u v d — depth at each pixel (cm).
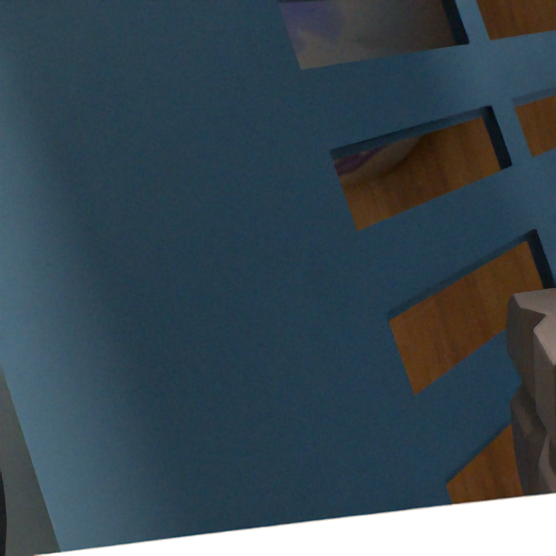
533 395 10.4
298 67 17.8
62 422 12.3
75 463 12.2
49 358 12.4
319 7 27.4
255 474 14.3
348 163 29.9
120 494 12.6
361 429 16.2
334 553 5.6
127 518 12.5
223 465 13.9
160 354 13.7
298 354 15.6
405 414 17.1
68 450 12.2
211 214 15.1
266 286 15.5
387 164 31.6
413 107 20.1
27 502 11.9
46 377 12.3
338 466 15.5
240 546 5.8
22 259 12.5
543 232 22.5
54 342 12.5
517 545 5.4
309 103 17.7
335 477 15.4
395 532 5.7
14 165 12.8
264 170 16.3
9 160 12.8
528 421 10.7
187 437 13.6
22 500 11.9
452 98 21.3
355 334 16.8
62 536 11.8
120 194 14.0
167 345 13.8
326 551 5.6
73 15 14.3
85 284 13.1
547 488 9.9
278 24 17.7
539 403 9.8
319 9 27.4
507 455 31.7
